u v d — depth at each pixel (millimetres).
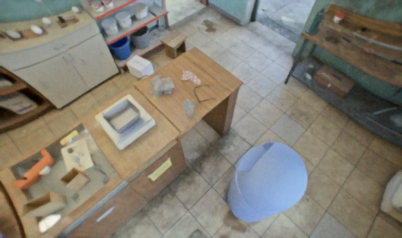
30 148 2395
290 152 1313
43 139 2456
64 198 1230
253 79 2991
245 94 2847
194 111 1597
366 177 2255
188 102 1640
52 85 2377
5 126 2440
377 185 2215
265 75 3033
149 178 1667
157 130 1507
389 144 2471
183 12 3839
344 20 2367
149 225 1992
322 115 2682
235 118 2642
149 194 1903
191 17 3758
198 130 2545
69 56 2314
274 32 3556
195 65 1856
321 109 2728
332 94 2584
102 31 2731
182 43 3118
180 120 1554
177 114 1581
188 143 2453
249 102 2777
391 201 2044
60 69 2330
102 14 2337
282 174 1210
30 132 2505
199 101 1599
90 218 1365
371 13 2219
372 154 2399
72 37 2210
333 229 1984
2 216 1222
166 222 2010
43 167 1308
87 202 1239
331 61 2827
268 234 1961
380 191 2185
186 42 3397
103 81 2945
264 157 1281
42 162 1322
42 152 1370
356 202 2117
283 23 3685
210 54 3255
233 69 3092
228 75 1797
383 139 2504
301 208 2086
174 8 3908
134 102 1514
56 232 1161
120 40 2953
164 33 3295
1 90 2242
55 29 2181
